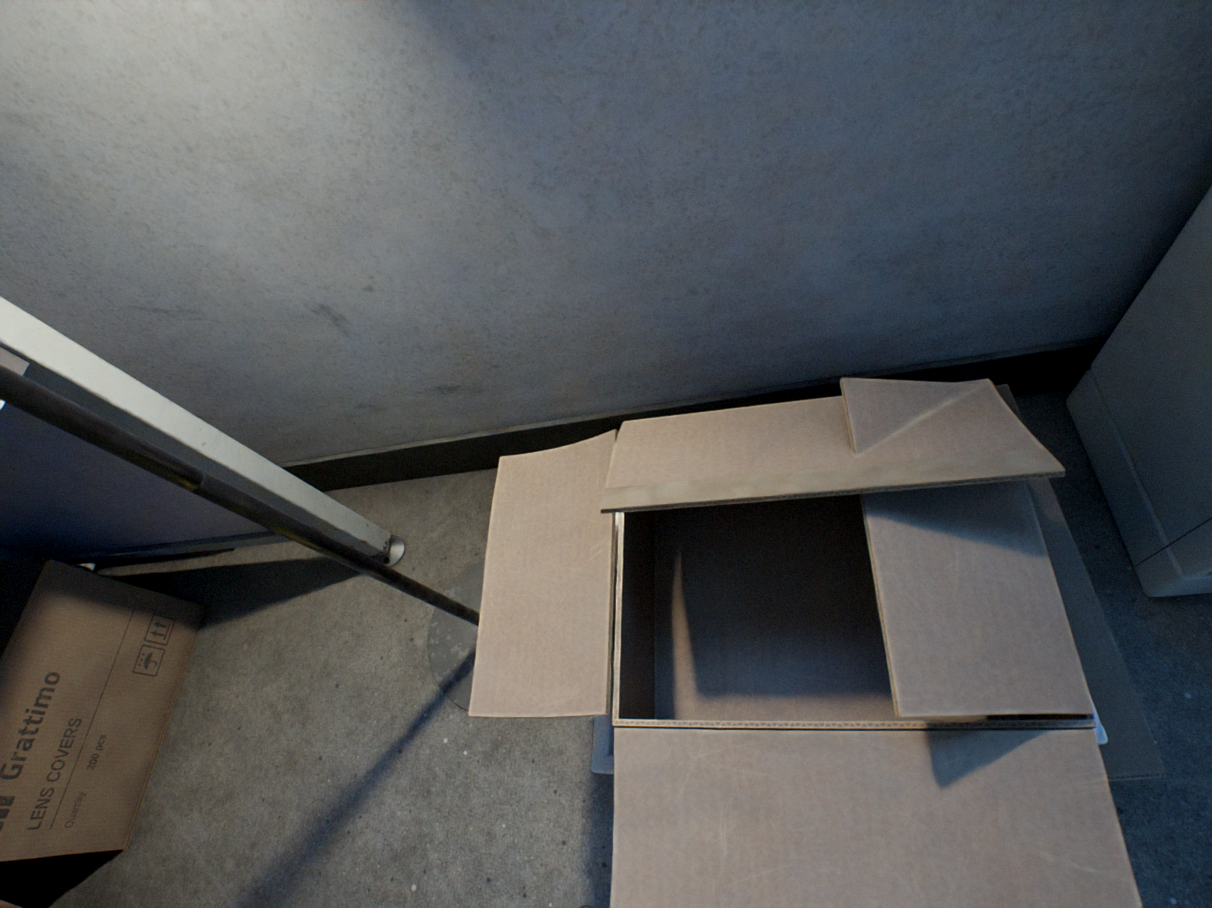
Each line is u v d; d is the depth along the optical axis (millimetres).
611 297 719
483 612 511
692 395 905
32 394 352
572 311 741
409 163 557
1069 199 582
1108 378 733
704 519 601
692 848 369
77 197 583
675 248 650
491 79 487
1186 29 439
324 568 1106
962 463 375
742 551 574
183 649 1091
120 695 970
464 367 845
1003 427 396
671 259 665
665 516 614
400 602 1025
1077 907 302
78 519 951
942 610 361
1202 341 564
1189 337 581
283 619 1080
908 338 781
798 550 559
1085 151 535
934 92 491
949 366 815
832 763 366
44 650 873
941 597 365
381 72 481
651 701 523
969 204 592
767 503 589
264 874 870
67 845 871
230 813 932
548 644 474
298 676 1014
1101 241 629
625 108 510
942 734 354
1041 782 331
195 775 982
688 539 596
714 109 510
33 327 544
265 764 955
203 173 562
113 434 398
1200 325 564
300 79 484
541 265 674
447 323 761
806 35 454
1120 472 733
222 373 856
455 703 906
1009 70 473
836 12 439
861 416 425
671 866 367
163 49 460
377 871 827
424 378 868
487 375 862
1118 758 475
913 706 333
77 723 902
